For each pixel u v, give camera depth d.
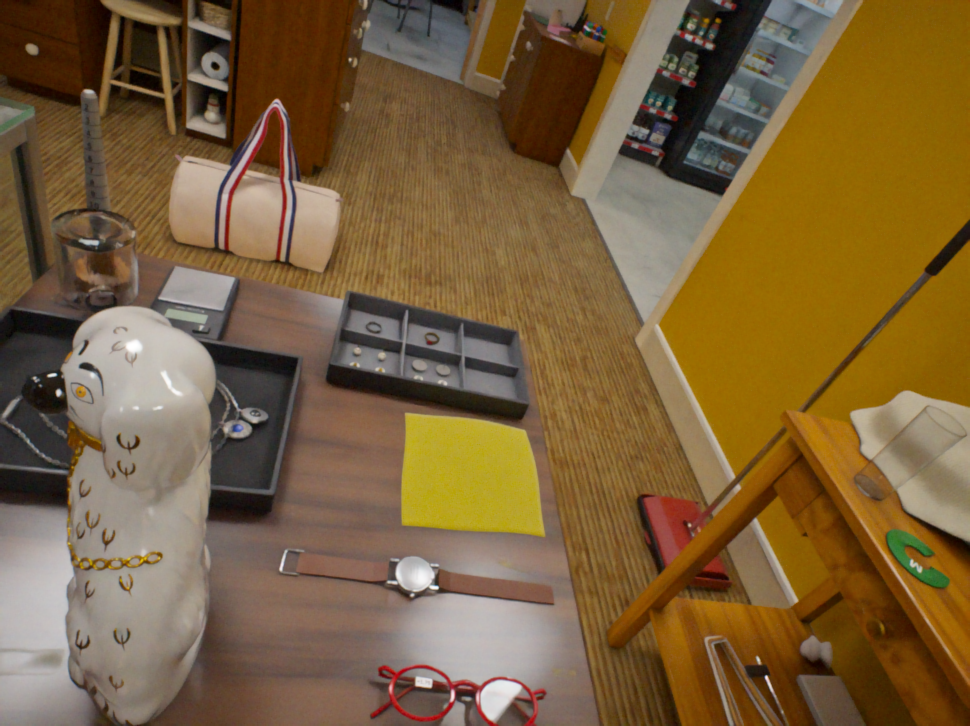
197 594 0.351
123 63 2.616
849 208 1.638
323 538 0.500
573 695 0.470
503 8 4.676
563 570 0.560
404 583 0.484
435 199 3.049
